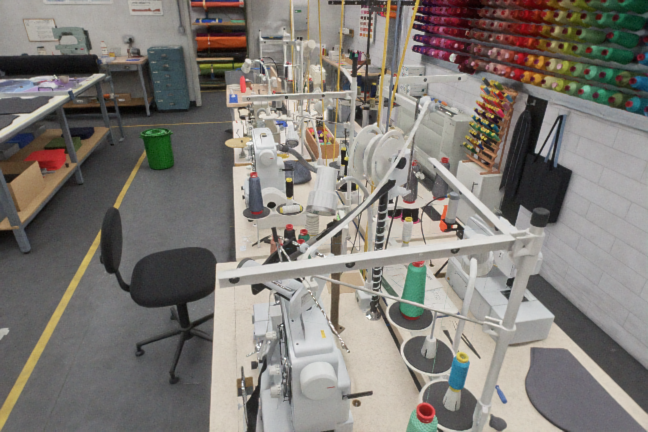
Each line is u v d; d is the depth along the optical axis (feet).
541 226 1.676
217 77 33.186
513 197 10.079
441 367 2.950
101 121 21.048
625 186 7.101
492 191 10.385
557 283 8.876
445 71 12.817
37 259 9.866
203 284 6.372
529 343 4.136
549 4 7.687
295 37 23.468
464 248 1.698
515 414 3.424
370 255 1.579
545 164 8.594
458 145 11.536
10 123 9.771
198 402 6.383
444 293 4.726
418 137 13.625
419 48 13.239
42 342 7.478
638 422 3.365
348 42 23.125
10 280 9.125
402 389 3.639
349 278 5.082
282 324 3.170
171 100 22.412
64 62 16.324
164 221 11.588
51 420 6.098
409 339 3.193
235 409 3.453
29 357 7.167
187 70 23.205
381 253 1.592
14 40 21.020
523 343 4.136
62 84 14.407
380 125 4.693
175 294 6.158
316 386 2.595
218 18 31.914
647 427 3.325
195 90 23.736
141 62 20.544
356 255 1.578
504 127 9.635
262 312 4.128
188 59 22.953
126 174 14.687
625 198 7.128
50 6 20.643
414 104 3.758
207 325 7.894
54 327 7.821
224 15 32.417
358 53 20.501
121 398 6.440
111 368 6.963
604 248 7.626
